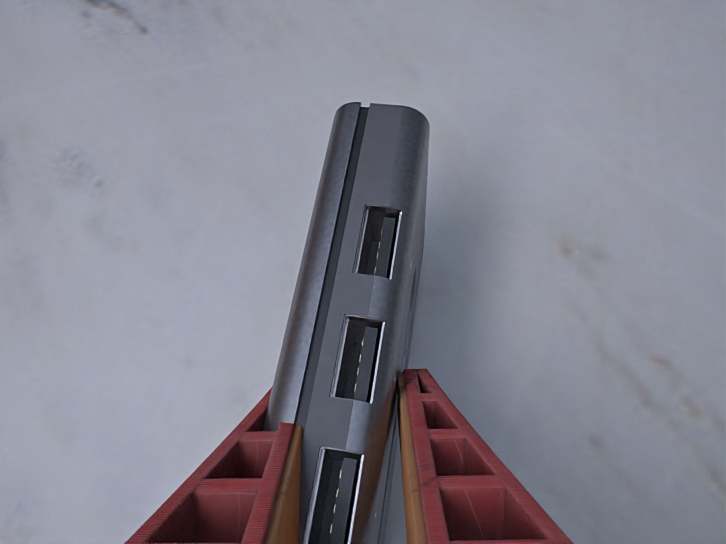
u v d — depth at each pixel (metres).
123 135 0.178
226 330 0.149
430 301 0.148
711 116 0.167
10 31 0.201
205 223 0.163
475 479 0.069
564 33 0.184
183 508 0.066
